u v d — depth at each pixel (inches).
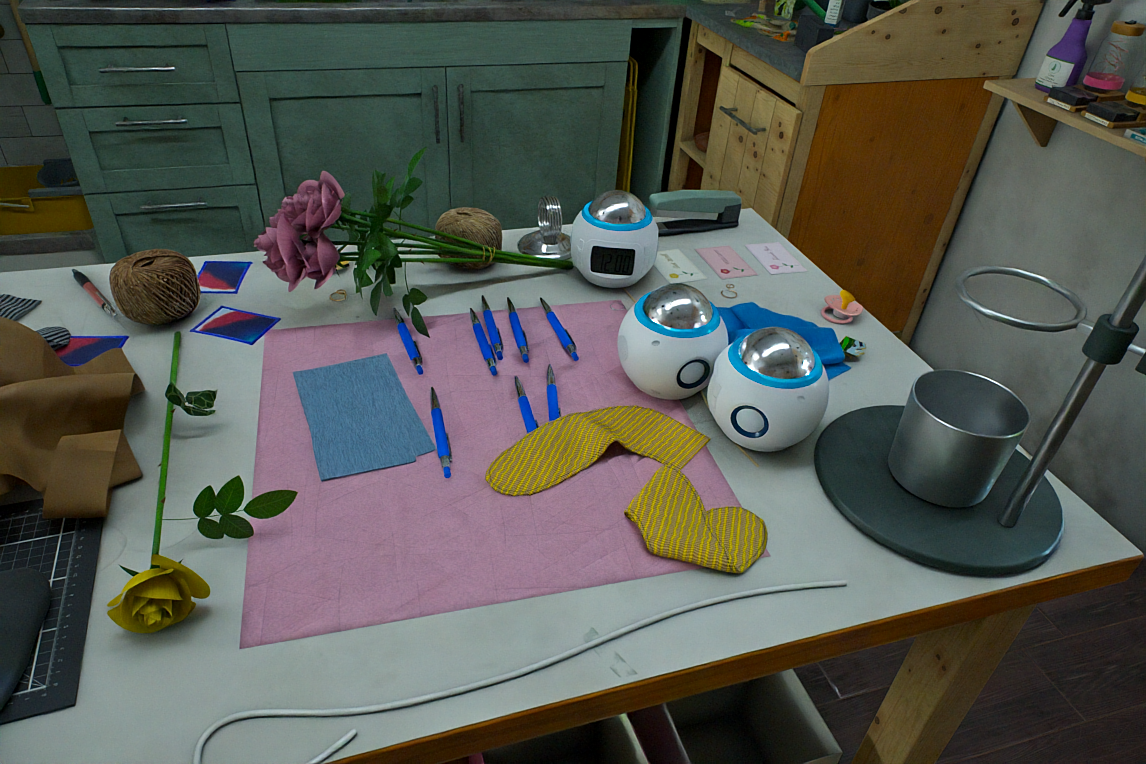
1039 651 66.52
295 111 88.43
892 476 30.51
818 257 87.83
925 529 28.37
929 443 28.13
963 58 78.19
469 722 22.13
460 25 88.01
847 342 37.95
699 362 32.50
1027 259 83.19
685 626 25.05
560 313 39.45
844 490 29.73
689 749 47.61
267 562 26.15
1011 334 86.40
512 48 91.13
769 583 26.61
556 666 23.67
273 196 92.89
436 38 88.05
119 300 35.34
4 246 90.74
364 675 23.10
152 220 90.76
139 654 23.28
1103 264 75.33
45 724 21.51
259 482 29.03
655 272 43.37
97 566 25.70
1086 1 69.38
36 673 22.53
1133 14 69.79
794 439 30.59
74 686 22.27
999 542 28.08
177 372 33.97
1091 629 68.76
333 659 23.46
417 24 86.63
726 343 33.36
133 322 36.77
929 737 36.85
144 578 22.83
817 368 30.28
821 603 26.08
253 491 28.66
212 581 25.45
